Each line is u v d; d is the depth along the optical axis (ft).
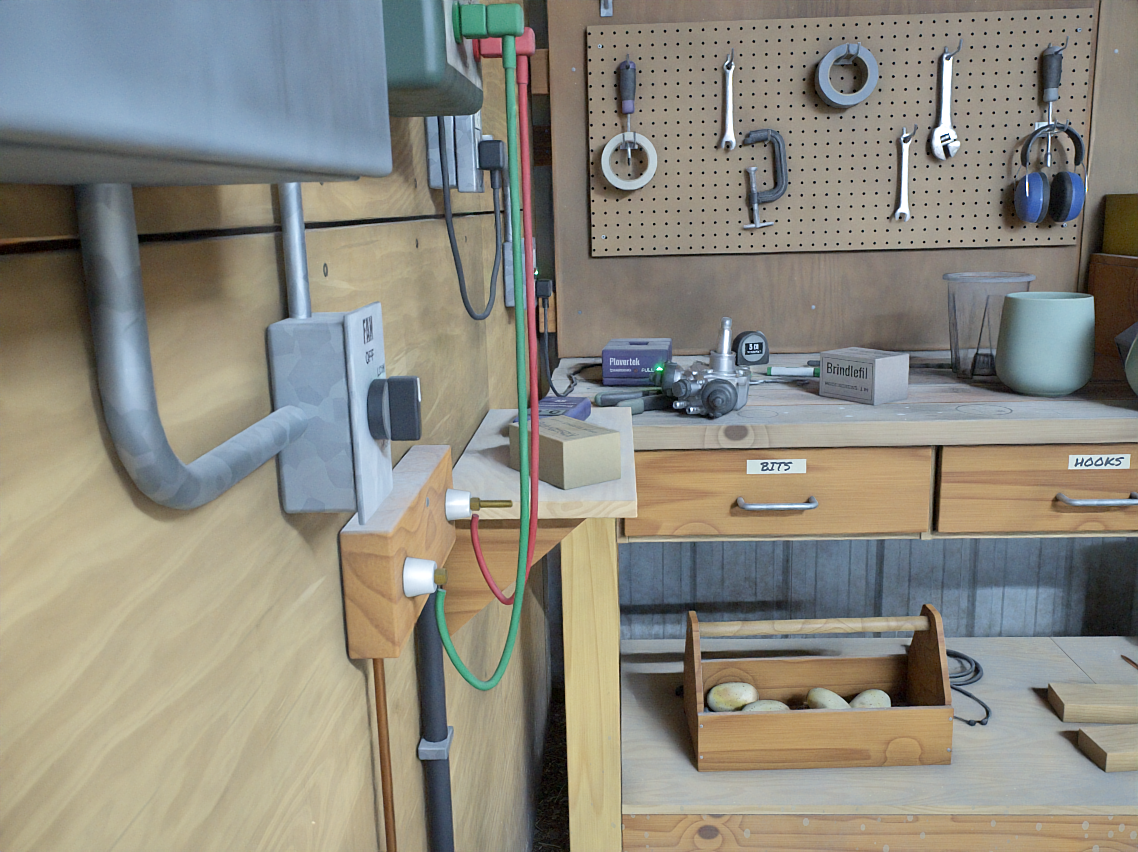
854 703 6.154
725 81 6.659
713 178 6.793
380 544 2.135
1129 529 5.019
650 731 6.288
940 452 5.004
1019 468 4.977
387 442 1.941
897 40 6.561
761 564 8.092
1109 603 8.041
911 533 5.152
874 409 5.187
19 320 1.029
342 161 1.026
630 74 6.565
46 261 1.079
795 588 8.121
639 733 6.268
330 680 2.090
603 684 5.384
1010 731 6.174
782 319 7.045
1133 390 4.954
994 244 6.805
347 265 2.275
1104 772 5.713
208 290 1.503
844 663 6.428
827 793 5.584
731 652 7.355
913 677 6.324
